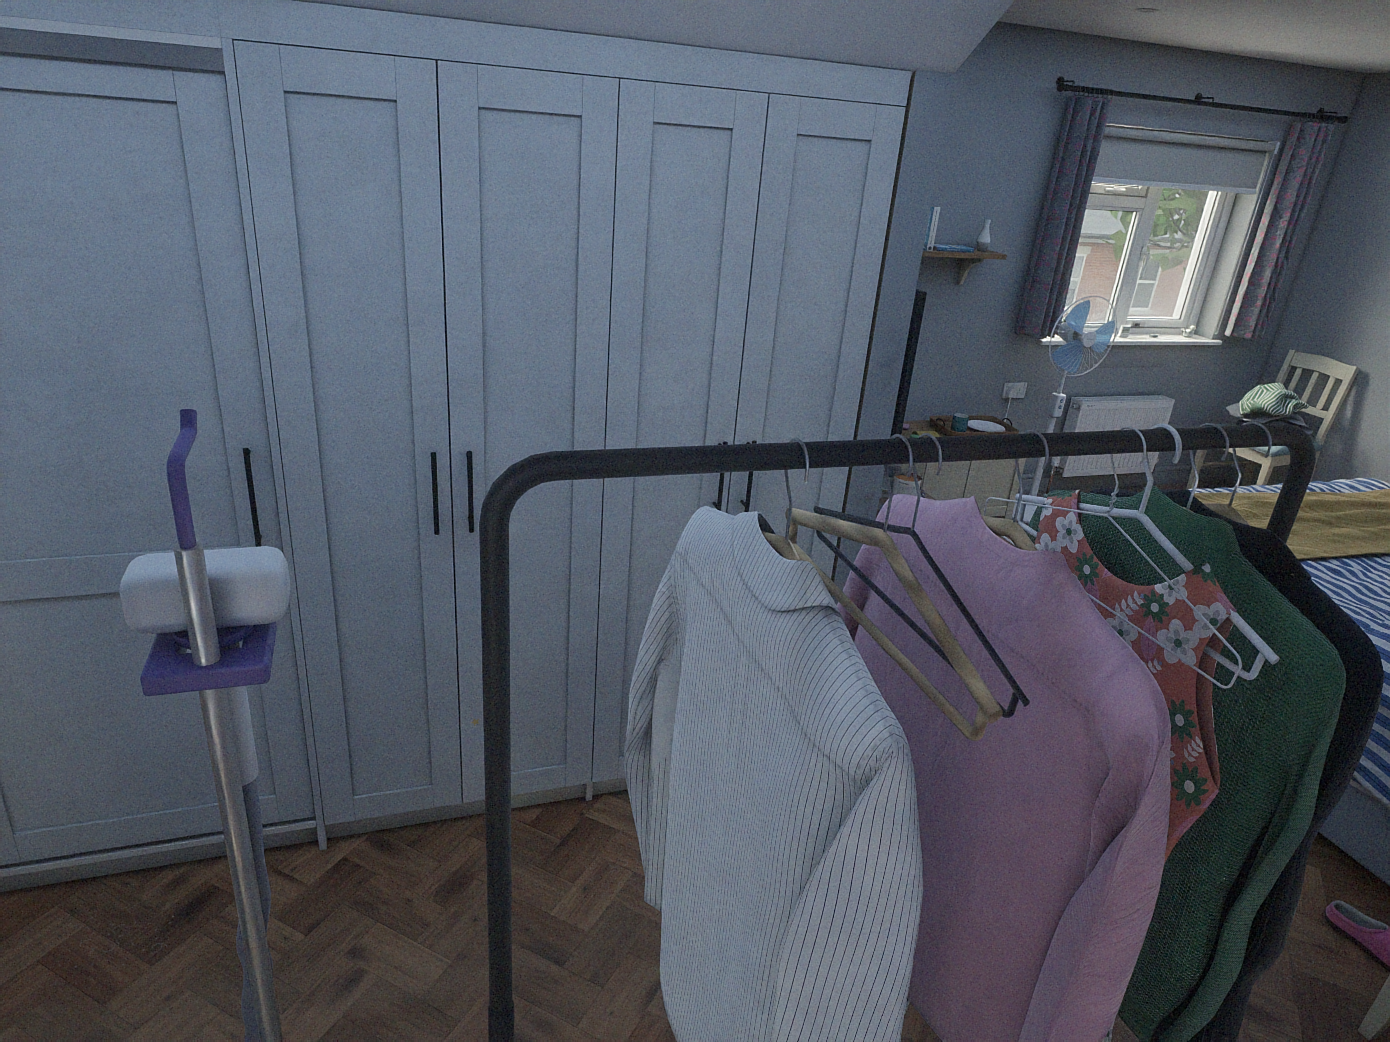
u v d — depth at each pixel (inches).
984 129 169.72
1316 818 38.04
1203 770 36.92
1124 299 203.05
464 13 67.64
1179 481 224.79
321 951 83.70
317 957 83.09
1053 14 147.92
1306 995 87.99
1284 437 40.05
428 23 67.46
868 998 29.89
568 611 92.79
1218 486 224.93
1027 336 192.47
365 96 68.02
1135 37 167.49
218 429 75.15
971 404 195.13
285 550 80.38
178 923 85.23
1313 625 35.56
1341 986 89.31
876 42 76.67
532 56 70.59
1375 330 194.01
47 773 82.62
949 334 185.97
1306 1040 83.44
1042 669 35.03
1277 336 215.05
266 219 69.27
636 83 73.75
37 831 84.31
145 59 62.95
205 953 82.54
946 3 73.32
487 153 72.61
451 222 73.57
